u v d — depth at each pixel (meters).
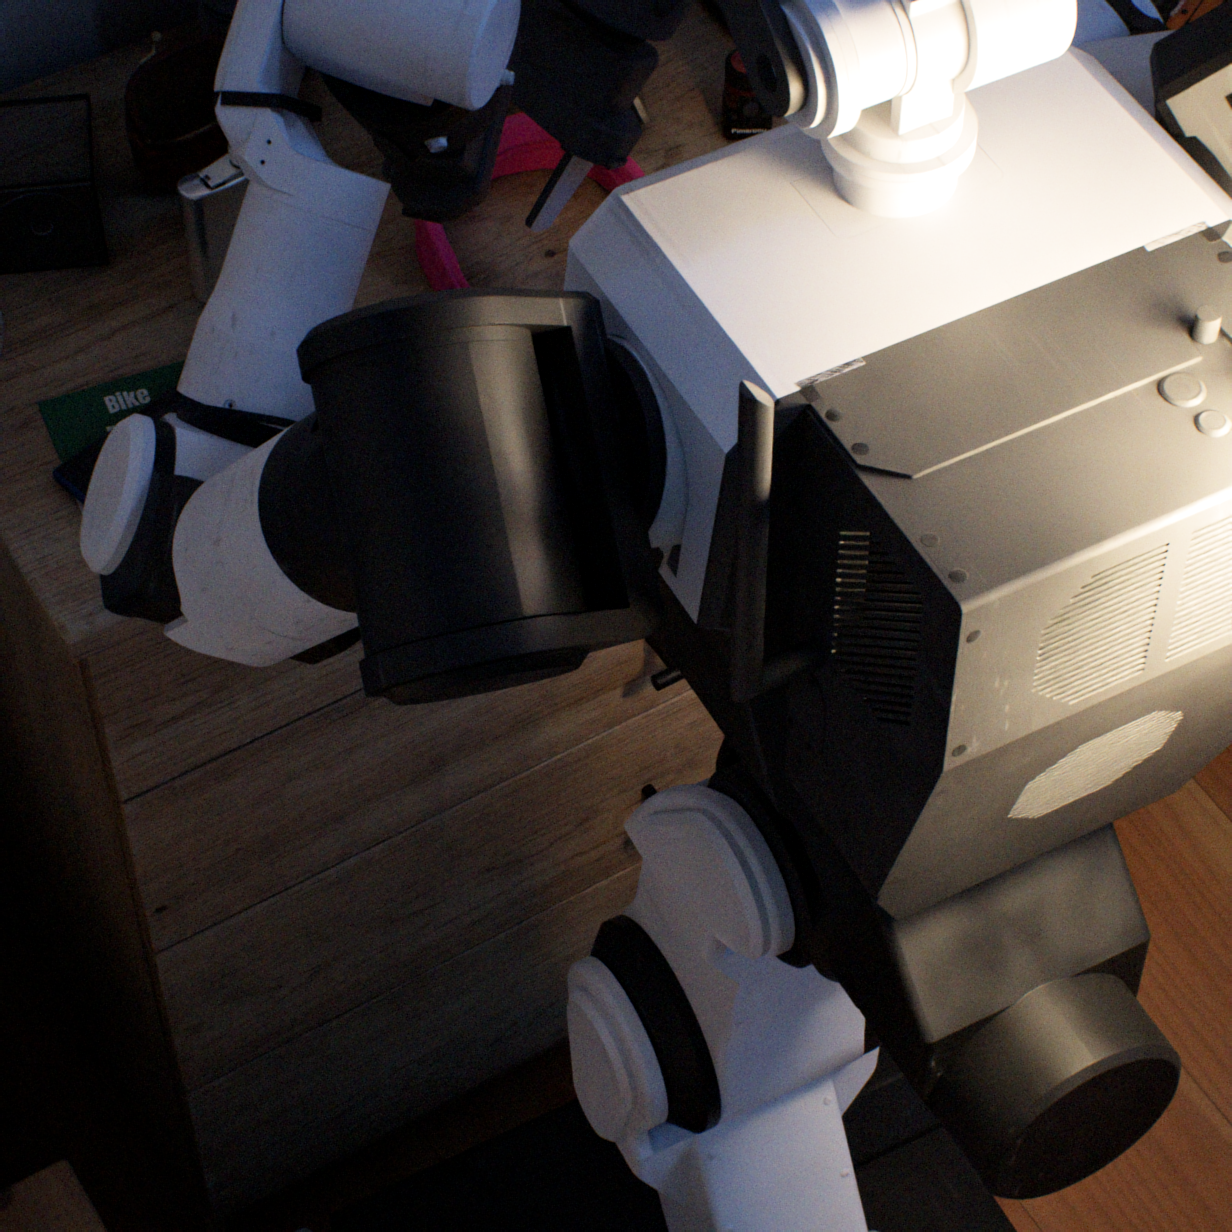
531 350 1.186
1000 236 1.214
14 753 2.218
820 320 1.185
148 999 2.153
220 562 1.303
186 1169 2.367
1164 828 2.693
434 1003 2.315
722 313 1.188
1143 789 1.358
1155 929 2.629
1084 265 1.203
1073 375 1.165
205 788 1.947
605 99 1.732
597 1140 2.286
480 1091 2.528
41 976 2.595
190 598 1.348
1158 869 2.667
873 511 1.135
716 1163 1.927
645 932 1.828
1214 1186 2.477
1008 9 1.155
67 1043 2.554
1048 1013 1.418
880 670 1.190
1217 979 2.598
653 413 1.196
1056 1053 1.406
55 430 1.845
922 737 1.176
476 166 1.601
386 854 2.124
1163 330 1.180
